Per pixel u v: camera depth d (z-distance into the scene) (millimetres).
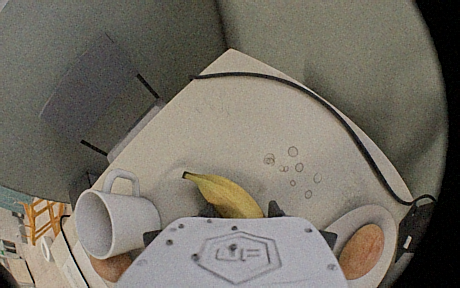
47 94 385
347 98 423
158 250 58
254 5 485
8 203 903
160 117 260
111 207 118
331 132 165
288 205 150
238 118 218
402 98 161
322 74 474
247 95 229
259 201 163
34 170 455
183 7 557
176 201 192
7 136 273
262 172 177
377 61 210
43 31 245
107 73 467
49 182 563
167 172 214
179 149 224
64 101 395
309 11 323
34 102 349
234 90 240
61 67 380
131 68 520
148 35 556
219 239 67
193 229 80
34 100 346
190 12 596
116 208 123
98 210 156
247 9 532
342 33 276
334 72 413
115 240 100
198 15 632
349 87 385
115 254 101
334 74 418
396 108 202
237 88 240
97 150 594
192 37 705
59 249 195
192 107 249
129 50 546
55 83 392
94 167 781
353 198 117
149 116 658
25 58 238
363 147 131
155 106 672
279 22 466
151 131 253
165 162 222
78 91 420
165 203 195
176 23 597
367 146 133
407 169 177
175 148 227
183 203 188
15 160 338
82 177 686
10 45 154
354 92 373
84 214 134
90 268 162
